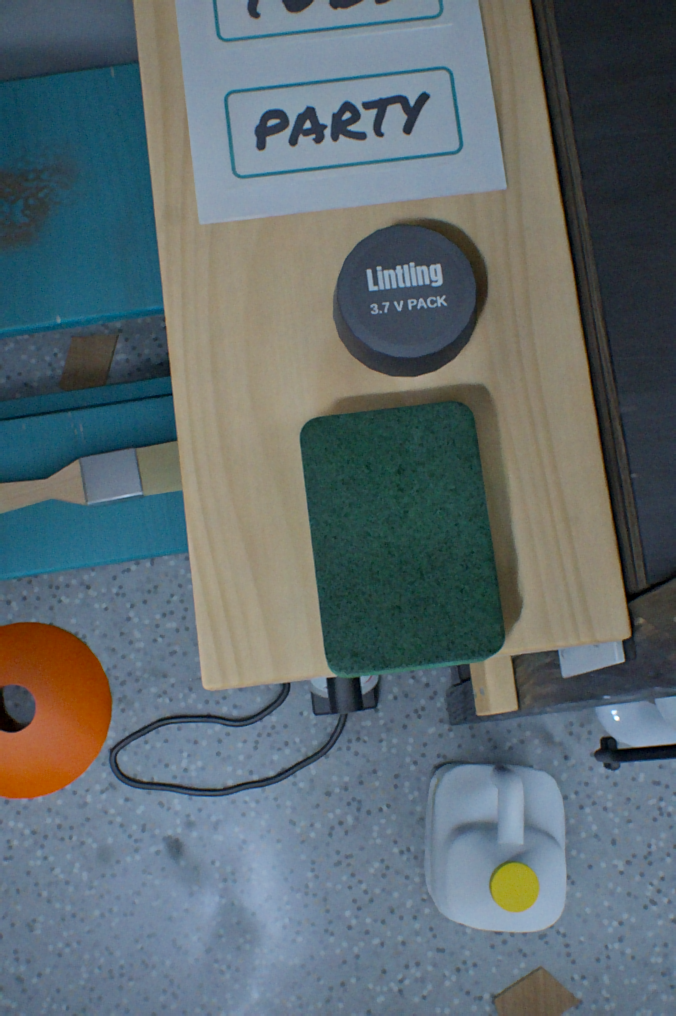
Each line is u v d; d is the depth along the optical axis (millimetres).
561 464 506
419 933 1367
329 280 519
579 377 512
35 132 1036
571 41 502
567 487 504
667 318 482
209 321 517
